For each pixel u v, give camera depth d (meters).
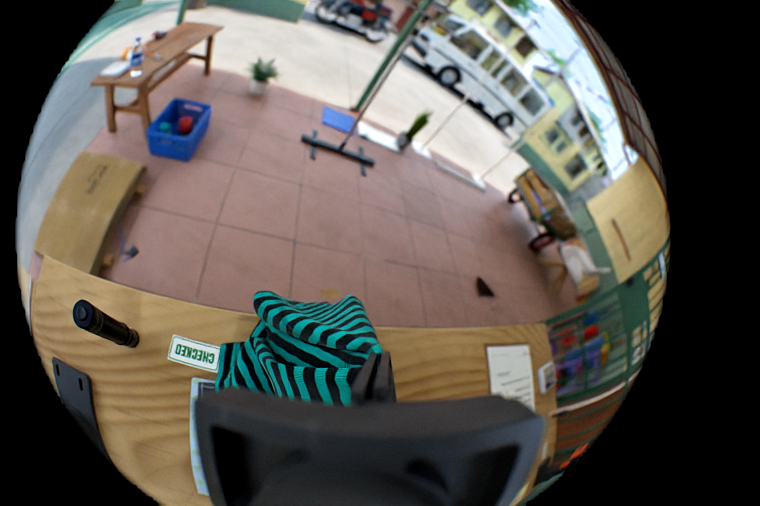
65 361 0.126
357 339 0.161
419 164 2.275
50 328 0.128
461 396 0.343
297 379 0.158
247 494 0.052
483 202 2.581
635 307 0.383
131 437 0.133
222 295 0.936
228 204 1.161
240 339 0.260
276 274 1.096
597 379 1.026
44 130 0.643
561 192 7.403
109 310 0.197
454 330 0.412
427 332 0.383
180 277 0.885
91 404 0.119
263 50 2.283
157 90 1.311
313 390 0.154
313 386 0.153
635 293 0.399
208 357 0.232
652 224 1.724
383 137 2.223
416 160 2.291
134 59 0.663
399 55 1.145
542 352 0.517
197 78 1.557
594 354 1.168
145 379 0.184
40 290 0.136
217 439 0.053
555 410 0.428
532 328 0.544
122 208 0.829
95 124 0.947
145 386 0.179
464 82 5.433
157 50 0.900
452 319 1.435
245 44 2.217
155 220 0.939
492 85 5.346
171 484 0.120
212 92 1.541
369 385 0.092
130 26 1.618
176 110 1.205
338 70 2.776
